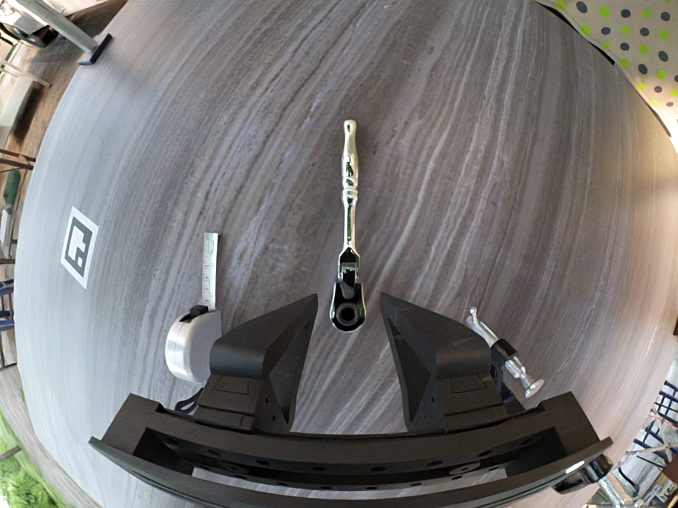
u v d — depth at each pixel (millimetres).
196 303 197
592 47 154
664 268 163
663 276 163
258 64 186
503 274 182
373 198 186
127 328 204
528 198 178
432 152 182
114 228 200
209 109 190
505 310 183
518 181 178
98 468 228
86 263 205
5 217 779
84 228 203
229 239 193
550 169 175
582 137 169
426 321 90
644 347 170
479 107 177
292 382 100
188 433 51
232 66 187
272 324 92
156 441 52
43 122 990
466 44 173
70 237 206
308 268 191
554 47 163
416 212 185
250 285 194
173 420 54
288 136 187
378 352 190
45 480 1338
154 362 203
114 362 208
